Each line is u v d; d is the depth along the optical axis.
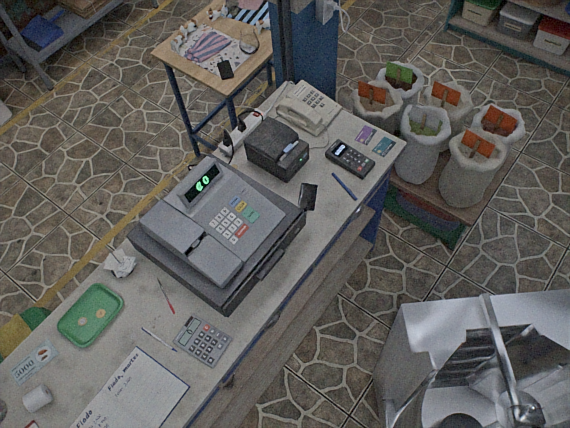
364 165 1.748
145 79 3.350
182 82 3.315
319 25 2.110
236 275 1.486
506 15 3.108
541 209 2.668
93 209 2.837
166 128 3.116
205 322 1.505
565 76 3.144
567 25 3.029
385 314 2.423
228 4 2.420
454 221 2.469
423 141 2.085
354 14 3.564
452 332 1.431
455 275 2.505
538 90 3.097
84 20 3.314
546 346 1.451
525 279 2.472
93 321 1.539
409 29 3.450
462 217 2.287
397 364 1.637
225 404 1.862
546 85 3.115
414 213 2.596
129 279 1.608
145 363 1.459
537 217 2.645
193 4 3.728
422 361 1.491
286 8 1.902
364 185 1.740
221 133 3.069
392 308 2.436
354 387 2.257
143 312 1.548
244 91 3.240
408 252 2.585
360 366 2.303
